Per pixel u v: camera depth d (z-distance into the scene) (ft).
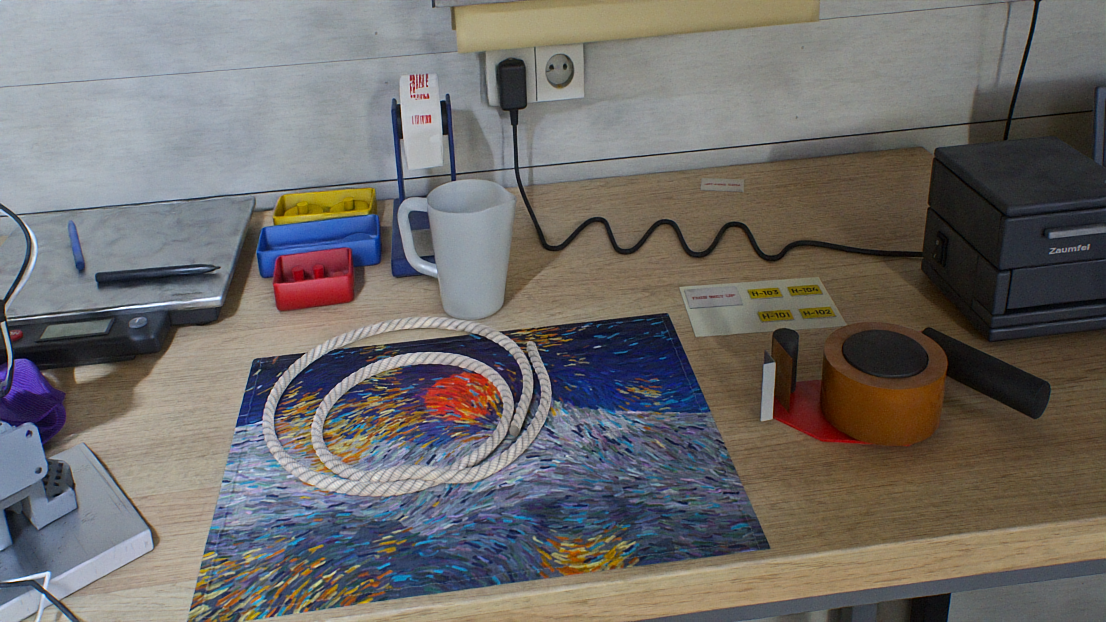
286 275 3.990
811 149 4.858
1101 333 3.422
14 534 2.713
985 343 3.402
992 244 3.298
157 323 3.581
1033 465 2.860
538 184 4.749
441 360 3.417
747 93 4.714
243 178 4.563
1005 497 2.752
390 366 3.407
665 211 4.412
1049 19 4.770
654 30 3.962
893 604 5.984
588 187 4.675
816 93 4.757
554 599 2.546
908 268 3.869
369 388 3.334
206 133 4.469
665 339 3.508
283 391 3.317
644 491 2.830
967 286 3.476
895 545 2.621
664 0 3.926
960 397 3.148
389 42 4.423
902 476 2.843
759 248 4.029
